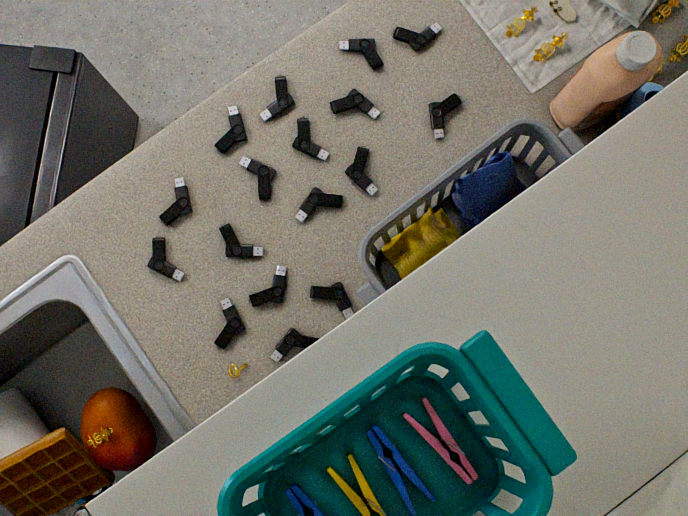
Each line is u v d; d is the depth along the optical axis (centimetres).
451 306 67.5
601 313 67.3
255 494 66.2
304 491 65.8
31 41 219.7
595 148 68.6
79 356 145.5
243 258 123.2
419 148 124.6
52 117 165.6
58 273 123.0
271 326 122.3
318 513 64.6
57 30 219.9
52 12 220.4
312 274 122.9
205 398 121.4
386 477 65.8
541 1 126.5
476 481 65.7
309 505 64.7
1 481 131.2
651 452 66.2
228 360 121.9
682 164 68.4
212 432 66.7
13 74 166.3
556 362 67.0
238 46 219.0
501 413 58.2
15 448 131.5
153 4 220.3
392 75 125.7
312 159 124.5
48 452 130.7
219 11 220.0
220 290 122.8
